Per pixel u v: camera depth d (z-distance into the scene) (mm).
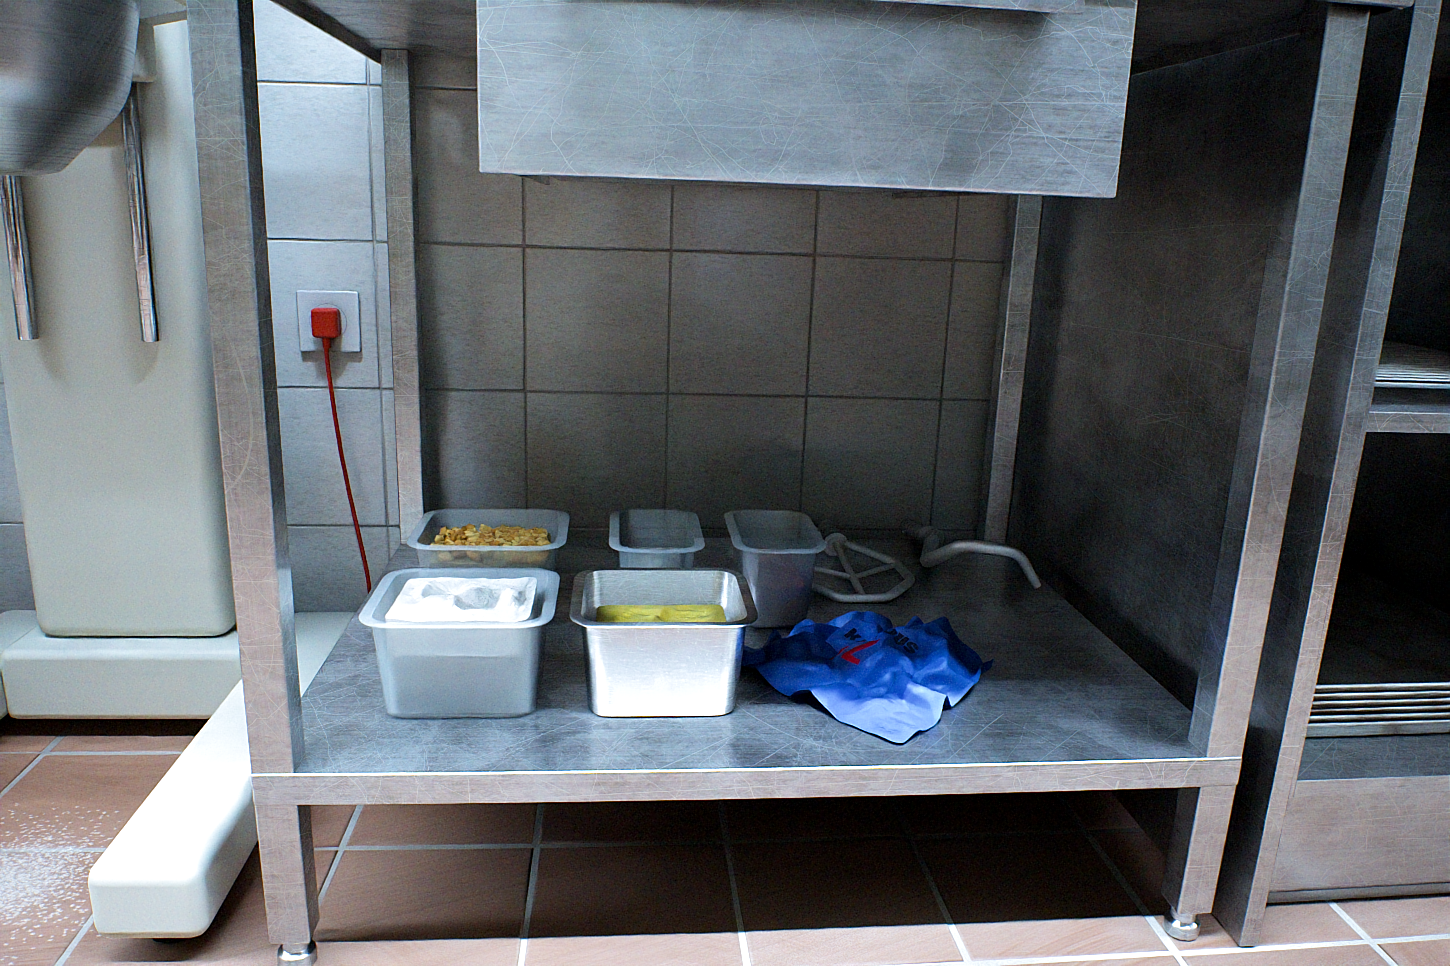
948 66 741
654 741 940
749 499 1561
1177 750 954
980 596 1332
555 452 1515
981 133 755
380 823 1146
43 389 1207
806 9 722
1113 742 965
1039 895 1062
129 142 1125
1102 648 1181
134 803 1160
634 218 1440
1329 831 1042
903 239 1482
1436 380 981
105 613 1283
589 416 1506
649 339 1485
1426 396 991
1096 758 935
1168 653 1131
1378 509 1415
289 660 850
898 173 757
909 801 1229
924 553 1410
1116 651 1174
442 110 1381
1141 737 976
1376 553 1418
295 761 866
